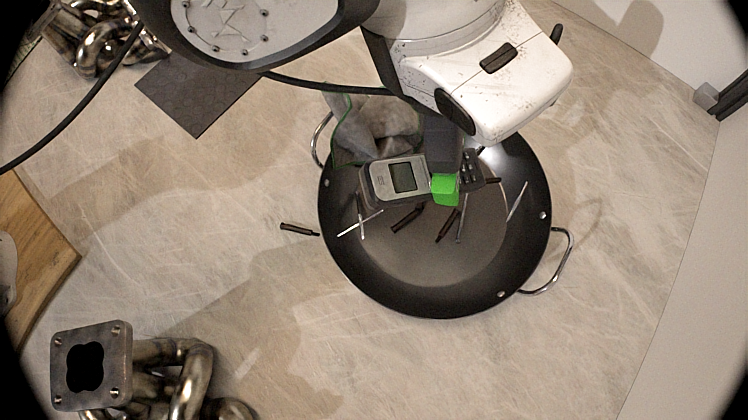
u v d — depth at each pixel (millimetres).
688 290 494
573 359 500
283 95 631
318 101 628
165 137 599
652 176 599
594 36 701
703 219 551
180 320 504
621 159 608
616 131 627
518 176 557
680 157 615
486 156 586
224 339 498
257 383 480
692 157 616
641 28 650
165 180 574
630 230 566
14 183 550
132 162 583
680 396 387
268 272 531
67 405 309
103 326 353
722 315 398
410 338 506
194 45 146
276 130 608
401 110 540
